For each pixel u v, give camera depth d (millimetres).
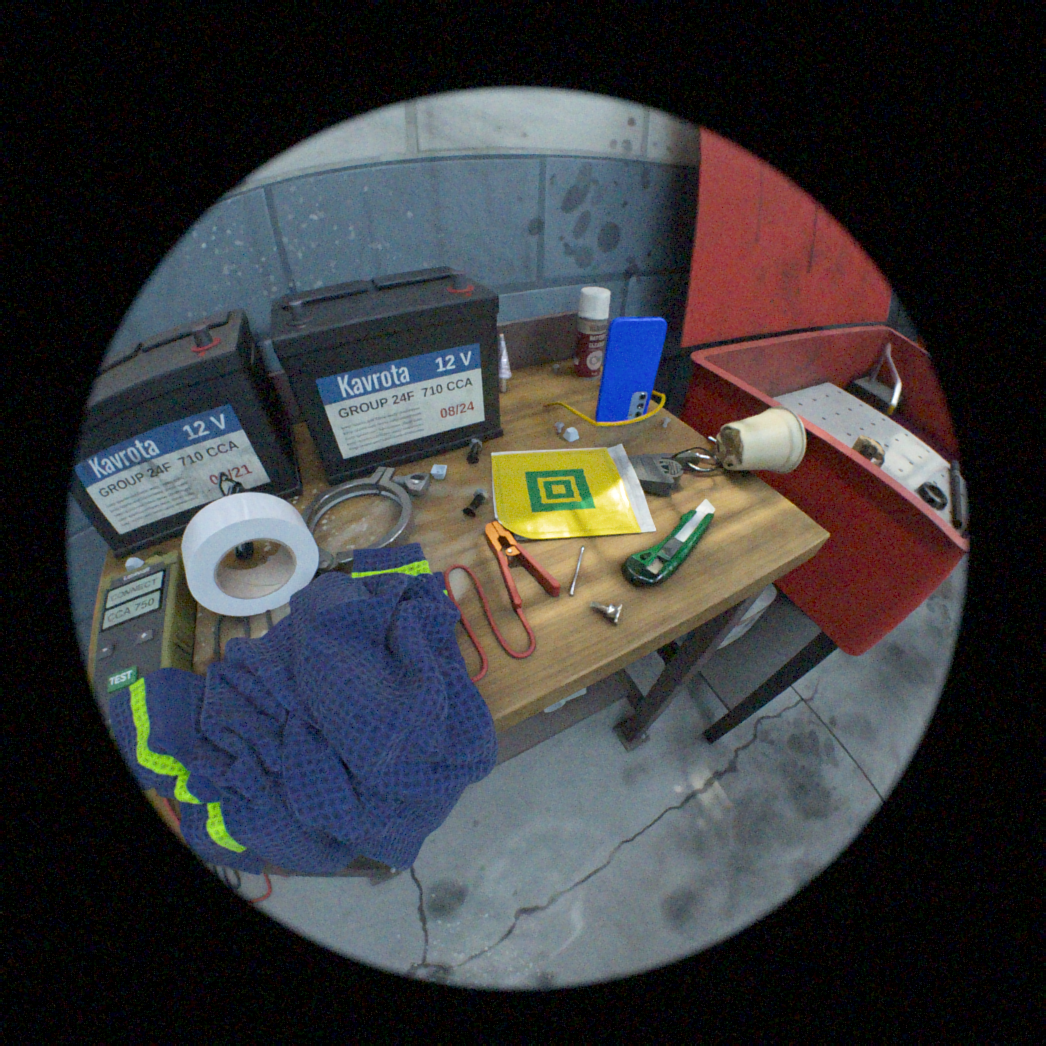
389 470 506
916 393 964
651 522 465
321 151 408
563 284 696
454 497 501
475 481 522
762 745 1076
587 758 1074
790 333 1083
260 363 490
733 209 579
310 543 372
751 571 418
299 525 354
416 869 888
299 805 251
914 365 935
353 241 508
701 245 597
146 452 375
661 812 973
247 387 391
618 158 570
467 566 425
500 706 325
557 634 370
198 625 373
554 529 456
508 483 513
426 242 552
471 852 918
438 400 507
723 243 612
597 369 707
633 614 384
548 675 343
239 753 260
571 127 508
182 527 451
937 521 416
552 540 450
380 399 470
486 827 958
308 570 388
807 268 725
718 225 587
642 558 420
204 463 417
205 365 353
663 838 931
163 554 423
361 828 265
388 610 322
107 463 357
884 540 500
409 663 305
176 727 260
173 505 429
